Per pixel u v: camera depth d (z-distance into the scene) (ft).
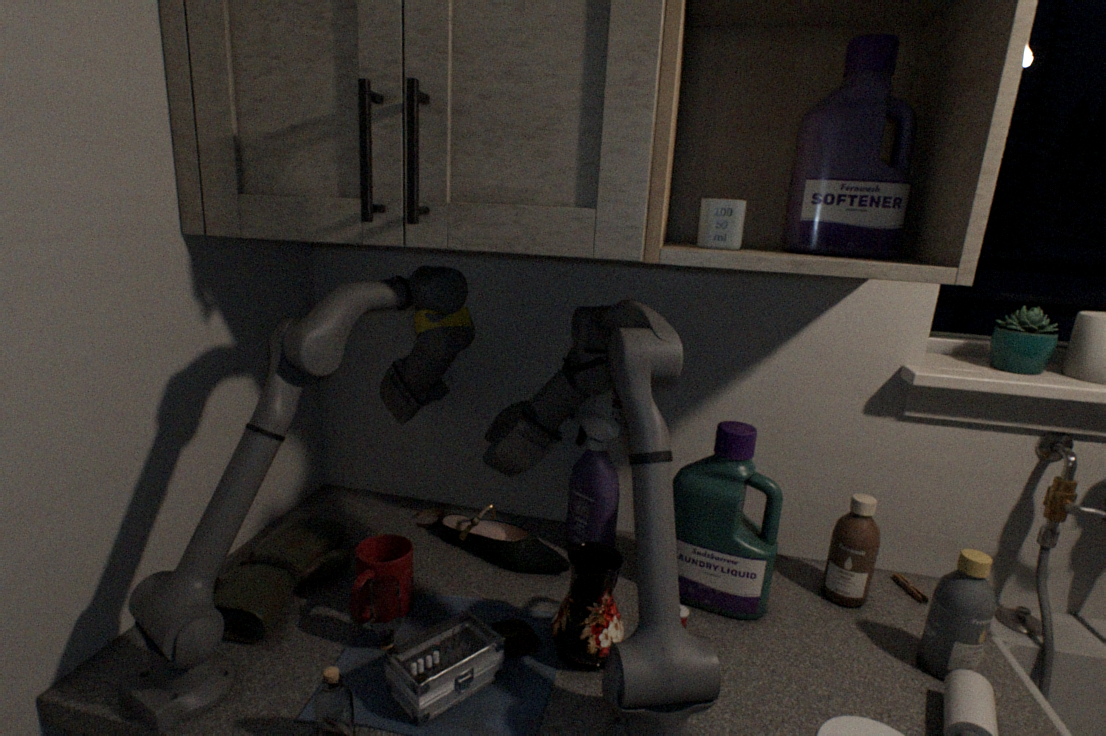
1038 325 2.987
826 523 3.471
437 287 2.835
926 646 2.649
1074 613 3.280
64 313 2.257
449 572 3.246
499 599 3.040
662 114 2.227
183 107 2.589
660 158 2.267
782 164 3.000
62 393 2.282
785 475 3.455
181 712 2.218
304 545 3.109
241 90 2.536
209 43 2.488
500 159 2.365
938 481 3.269
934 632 2.606
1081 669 2.966
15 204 2.047
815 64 2.857
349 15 2.354
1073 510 2.881
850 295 3.135
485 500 3.946
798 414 3.351
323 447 4.133
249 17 2.448
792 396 3.334
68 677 2.390
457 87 2.331
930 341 3.473
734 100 2.976
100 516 2.496
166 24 2.510
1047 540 3.030
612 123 2.213
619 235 2.310
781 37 2.861
